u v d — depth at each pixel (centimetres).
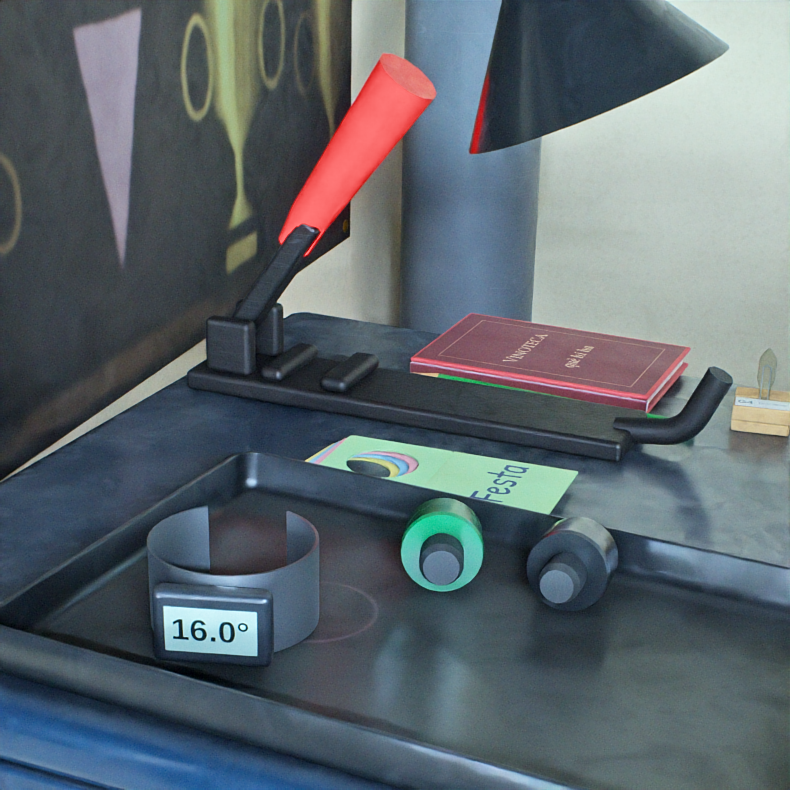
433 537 67.6
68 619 65.5
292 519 66.9
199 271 106.5
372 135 81.6
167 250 101.7
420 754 55.0
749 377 146.2
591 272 146.5
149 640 64.3
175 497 72.0
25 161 85.0
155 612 61.3
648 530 75.8
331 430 85.2
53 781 60.7
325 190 83.7
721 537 75.5
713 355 146.3
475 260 132.0
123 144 94.5
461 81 126.2
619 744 58.9
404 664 63.4
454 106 127.0
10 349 86.5
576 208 144.6
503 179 129.9
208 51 102.8
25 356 88.0
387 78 80.0
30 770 61.2
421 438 84.7
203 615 61.1
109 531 73.5
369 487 74.7
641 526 76.2
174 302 103.7
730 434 86.9
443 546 66.6
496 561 71.7
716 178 140.0
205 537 67.6
